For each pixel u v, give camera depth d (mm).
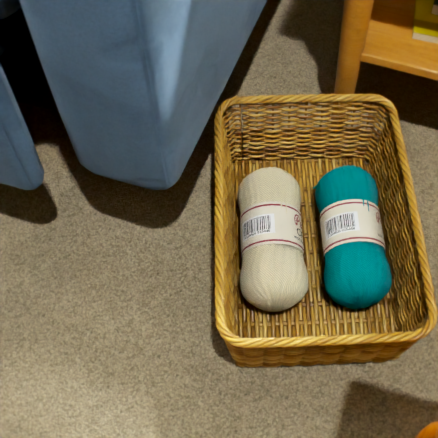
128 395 762
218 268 709
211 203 908
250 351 689
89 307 828
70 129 676
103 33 522
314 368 772
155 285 843
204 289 837
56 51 562
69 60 566
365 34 798
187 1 580
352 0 746
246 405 750
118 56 542
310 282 828
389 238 825
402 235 780
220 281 700
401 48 831
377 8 877
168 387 767
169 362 784
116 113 614
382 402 744
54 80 604
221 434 733
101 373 779
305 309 811
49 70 595
